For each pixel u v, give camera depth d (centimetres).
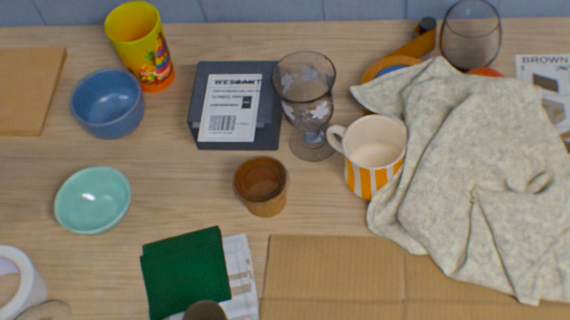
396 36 124.3
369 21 126.6
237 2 126.6
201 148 116.6
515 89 98.2
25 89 126.3
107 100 122.2
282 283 103.8
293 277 104.1
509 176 102.7
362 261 104.1
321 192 111.1
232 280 104.3
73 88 126.8
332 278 103.3
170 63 122.6
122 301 106.1
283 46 126.0
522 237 99.3
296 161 114.4
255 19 129.6
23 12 133.2
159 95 123.9
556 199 100.7
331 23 127.3
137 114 116.0
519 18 123.1
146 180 115.8
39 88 126.1
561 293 96.6
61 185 117.2
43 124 122.6
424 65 113.3
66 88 127.0
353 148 109.8
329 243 106.0
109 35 114.6
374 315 100.0
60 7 131.3
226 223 110.4
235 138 108.5
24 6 131.9
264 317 101.6
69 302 107.0
